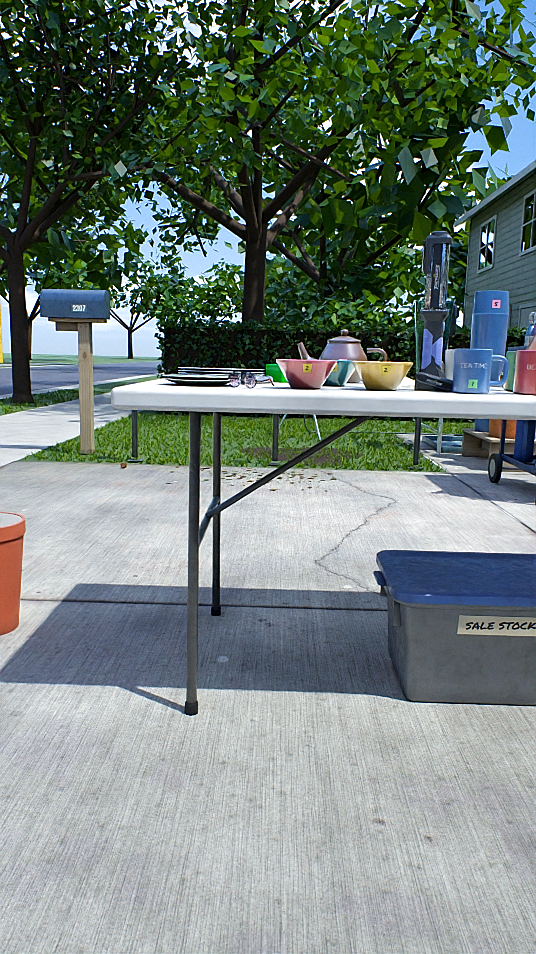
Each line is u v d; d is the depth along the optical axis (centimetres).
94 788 130.2
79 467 488.5
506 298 190.5
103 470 478.7
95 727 151.4
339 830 120.4
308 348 907.3
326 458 560.0
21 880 107.2
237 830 119.7
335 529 330.6
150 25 889.3
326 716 158.4
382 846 116.7
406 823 122.6
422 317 156.1
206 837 117.8
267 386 160.5
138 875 108.9
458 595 157.3
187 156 808.0
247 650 192.8
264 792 130.3
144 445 599.7
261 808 125.7
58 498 384.5
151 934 97.9
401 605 162.8
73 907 102.3
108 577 252.1
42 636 198.8
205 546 295.9
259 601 231.4
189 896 104.9
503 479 482.3
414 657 162.9
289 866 111.6
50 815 122.4
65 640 196.4
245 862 112.2
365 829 120.8
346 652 193.1
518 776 137.3
